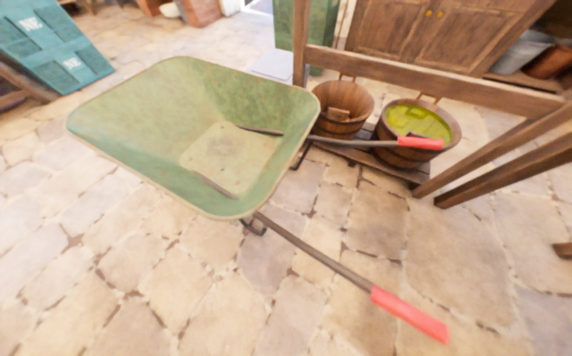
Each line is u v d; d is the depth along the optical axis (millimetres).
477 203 1001
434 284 787
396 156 914
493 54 1362
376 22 1539
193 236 906
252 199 515
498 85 494
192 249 872
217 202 521
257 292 774
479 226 929
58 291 777
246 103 831
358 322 714
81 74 1633
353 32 1672
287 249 869
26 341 688
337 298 759
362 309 737
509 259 844
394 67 571
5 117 1439
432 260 840
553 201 1011
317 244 882
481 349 669
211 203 485
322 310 737
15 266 833
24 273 816
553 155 546
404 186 1065
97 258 853
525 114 510
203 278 802
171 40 2294
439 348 671
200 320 719
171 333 700
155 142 752
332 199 1021
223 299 758
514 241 886
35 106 1520
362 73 632
